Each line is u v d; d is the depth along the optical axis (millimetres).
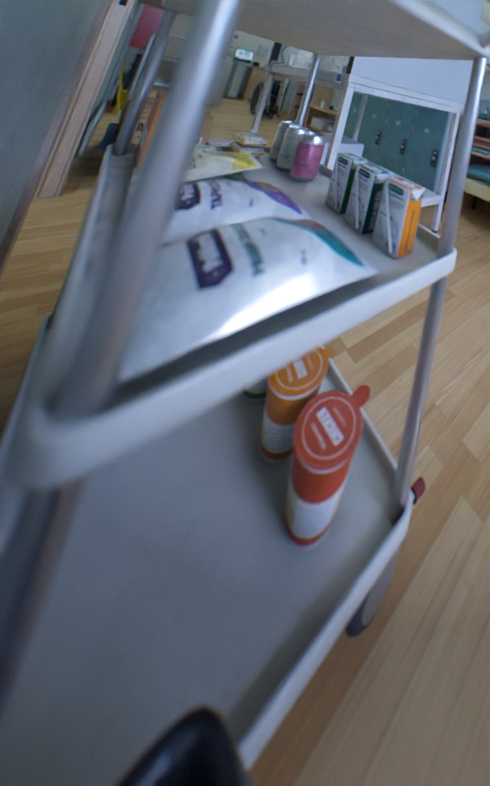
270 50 7545
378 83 1236
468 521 494
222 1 192
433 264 384
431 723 325
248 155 605
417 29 385
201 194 387
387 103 2695
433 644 374
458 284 1183
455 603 409
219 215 374
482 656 373
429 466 559
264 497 377
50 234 981
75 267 255
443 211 2018
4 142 333
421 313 971
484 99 2505
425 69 1455
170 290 243
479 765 309
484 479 557
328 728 312
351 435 382
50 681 245
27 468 143
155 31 3086
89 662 255
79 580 293
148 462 387
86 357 156
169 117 177
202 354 222
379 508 389
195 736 184
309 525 341
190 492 368
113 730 232
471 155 2218
